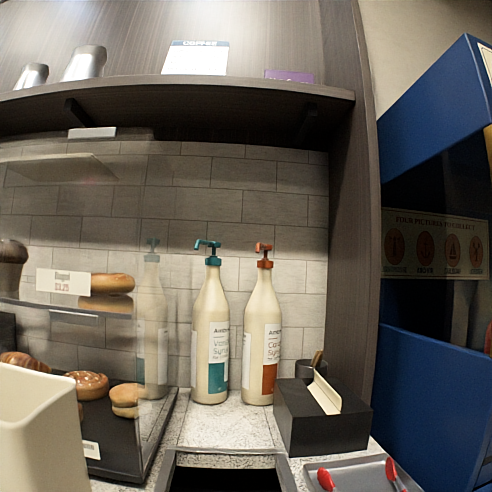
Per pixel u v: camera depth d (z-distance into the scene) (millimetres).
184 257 661
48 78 665
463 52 320
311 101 554
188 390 627
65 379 211
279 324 593
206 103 578
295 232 687
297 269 681
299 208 692
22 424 127
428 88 424
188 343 649
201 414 514
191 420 485
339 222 623
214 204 675
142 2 705
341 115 597
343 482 309
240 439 432
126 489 271
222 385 572
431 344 415
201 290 597
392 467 301
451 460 307
